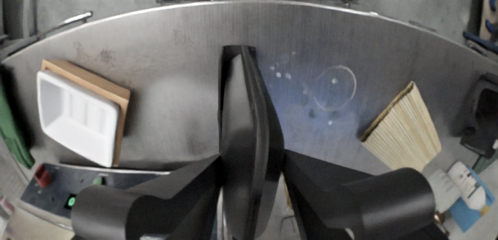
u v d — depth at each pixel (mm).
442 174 399
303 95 219
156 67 186
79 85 147
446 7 942
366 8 979
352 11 174
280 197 311
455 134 311
